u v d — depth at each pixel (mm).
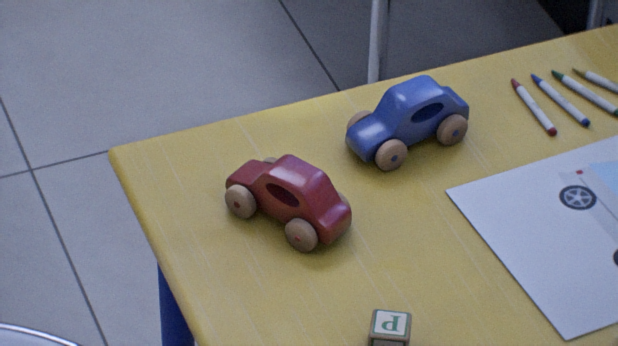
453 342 1556
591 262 1632
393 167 1720
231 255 1633
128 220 2337
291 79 2563
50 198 2367
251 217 1672
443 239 1653
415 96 1712
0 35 2631
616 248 1647
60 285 2246
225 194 1664
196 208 1680
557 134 1768
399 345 1518
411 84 1725
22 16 2667
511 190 1704
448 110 1735
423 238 1654
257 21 2666
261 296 1595
